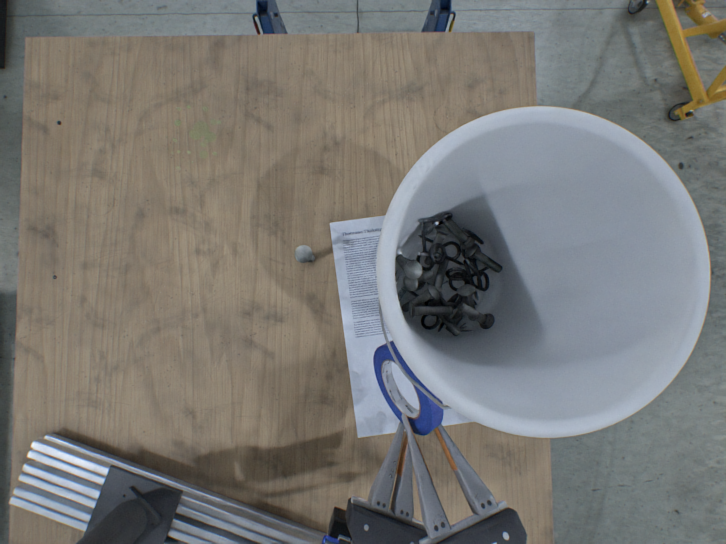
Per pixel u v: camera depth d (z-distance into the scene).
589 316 0.312
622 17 1.416
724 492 1.328
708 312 1.360
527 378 0.299
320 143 0.515
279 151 0.514
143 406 0.497
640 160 0.235
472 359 0.370
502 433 0.495
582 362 0.283
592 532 1.321
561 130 0.243
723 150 1.390
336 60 0.521
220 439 0.495
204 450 0.494
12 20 1.415
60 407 0.497
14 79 1.403
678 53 1.286
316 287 0.505
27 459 0.493
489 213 0.425
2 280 1.365
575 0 1.419
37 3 1.418
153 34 1.412
